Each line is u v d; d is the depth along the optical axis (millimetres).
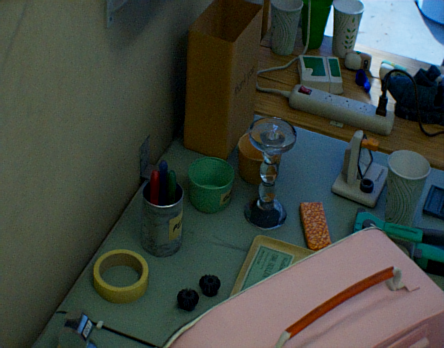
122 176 1664
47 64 1286
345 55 2149
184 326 892
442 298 952
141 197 1705
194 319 901
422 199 1758
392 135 1955
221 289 1534
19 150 1262
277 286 936
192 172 1702
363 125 1955
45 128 1324
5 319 1335
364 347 868
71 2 1315
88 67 1420
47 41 1271
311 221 1662
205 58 1714
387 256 986
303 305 914
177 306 1497
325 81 2051
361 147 1706
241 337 880
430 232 1633
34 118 1284
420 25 4021
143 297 1508
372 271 962
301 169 1805
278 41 2160
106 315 1471
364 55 2132
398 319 903
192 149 1823
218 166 1719
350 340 875
